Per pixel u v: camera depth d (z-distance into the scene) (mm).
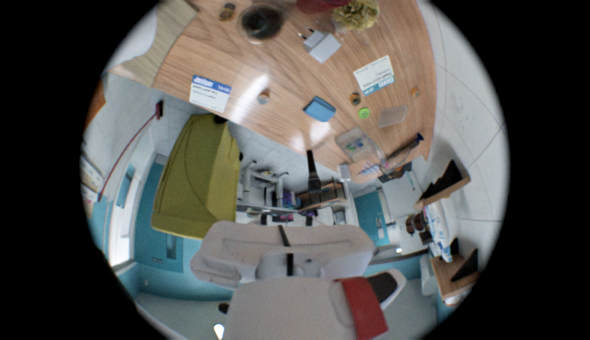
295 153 2094
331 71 270
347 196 3020
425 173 792
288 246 106
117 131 392
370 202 3808
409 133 477
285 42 201
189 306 801
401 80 260
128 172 1540
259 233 137
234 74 253
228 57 210
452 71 93
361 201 4073
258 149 1926
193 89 254
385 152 617
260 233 138
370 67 246
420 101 311
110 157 354
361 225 3777
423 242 905
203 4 72
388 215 3743
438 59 113
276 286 51
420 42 119
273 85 300
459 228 255
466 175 194
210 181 860
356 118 414
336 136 496
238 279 82
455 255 223
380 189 4274
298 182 3122
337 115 403
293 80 292
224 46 183
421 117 380
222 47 184
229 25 141
